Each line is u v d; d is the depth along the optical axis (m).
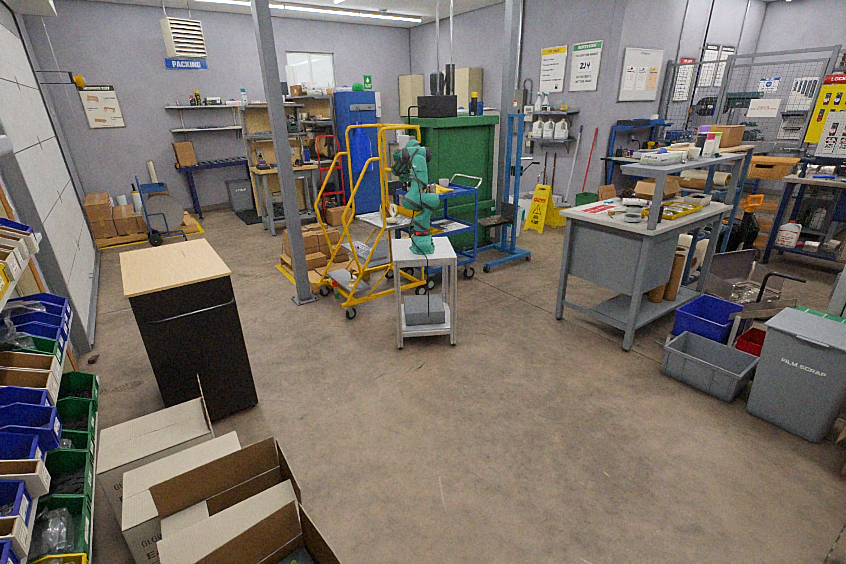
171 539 1.235
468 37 7.129
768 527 1.724
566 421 2.321
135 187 6.641
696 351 2.771
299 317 3.544
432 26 7.801
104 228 5.462
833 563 1.584
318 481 1.989
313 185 5.894
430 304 3.143
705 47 6.216
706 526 1.734
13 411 1.041
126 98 6.233
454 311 2.947
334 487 1.956
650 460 2.057
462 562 1.622
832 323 2.128
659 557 1.622
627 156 5.526
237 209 7.236
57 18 5.570
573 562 1.612
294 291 4.047
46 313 1.536
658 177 2.438
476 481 1.968
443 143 4.343
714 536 1.694
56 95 5.798
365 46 7.989
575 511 1.812
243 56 6.910
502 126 4.578
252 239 5.685
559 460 2.071
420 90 8.427
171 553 1.219
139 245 5.555
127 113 6.294
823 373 2.009
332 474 2.025
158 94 6.433
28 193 2.658
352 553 1.665
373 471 2.036
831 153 4.140
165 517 1.413
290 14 6.868
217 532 1.279
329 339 3.198
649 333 3.167
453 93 4.468
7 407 1.031
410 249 2.942
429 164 4.515
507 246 4.791
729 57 5.219
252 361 2.945
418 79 8.325
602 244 2.932
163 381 2.107
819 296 3.675
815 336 2.018
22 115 3.277
